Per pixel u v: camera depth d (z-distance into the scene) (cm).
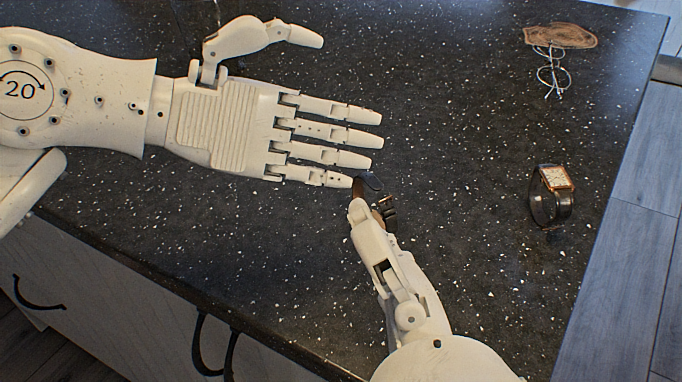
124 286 74.2
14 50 31.9
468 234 57.2
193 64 38.8
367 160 45.2
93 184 65.5
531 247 55.5
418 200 61.2
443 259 54.9
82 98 34.1
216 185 64.4
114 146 37.1
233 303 52.1
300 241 57.4
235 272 54.8
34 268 99.4
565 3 94.9
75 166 68.1
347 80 80.0
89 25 96.5
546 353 46.9
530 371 45.8
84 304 97.0
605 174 63.0
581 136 68.2
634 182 188.8
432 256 55.2
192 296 54.4
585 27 88.4
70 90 33.5
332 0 100.0
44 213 63.9
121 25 96.0
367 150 68.0
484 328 48.9
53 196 64.2
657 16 89.9
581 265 53.6
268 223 59.6
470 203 60.5
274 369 61.9
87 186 65.3
